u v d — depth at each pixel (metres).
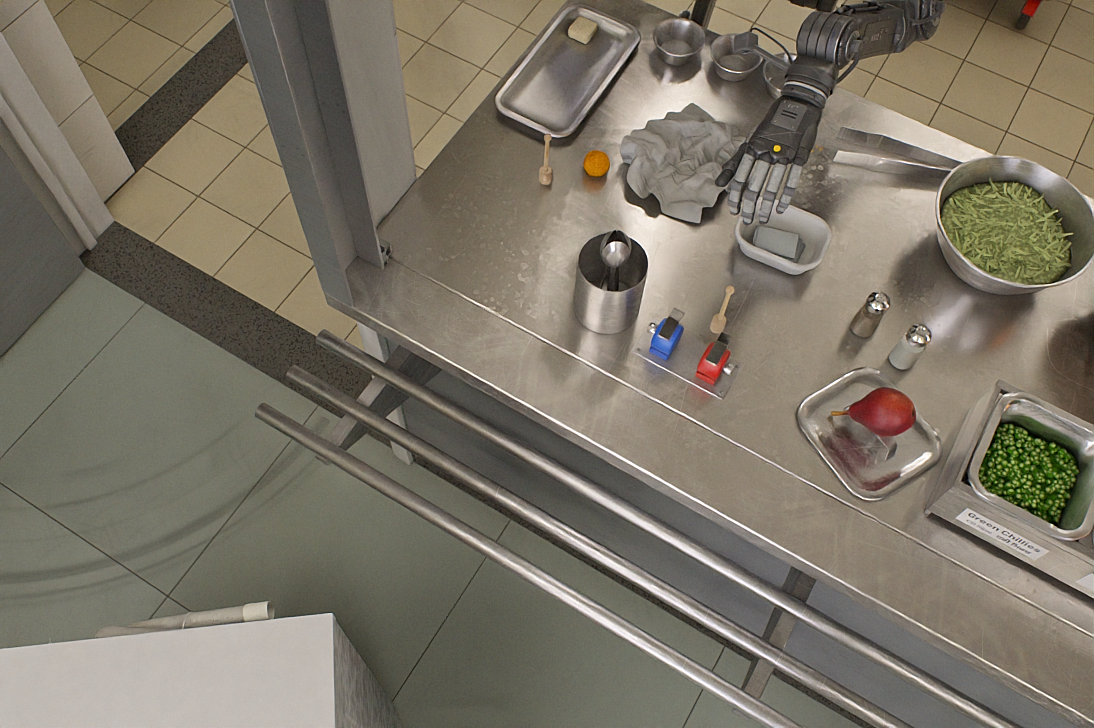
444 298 1.496
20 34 2.175
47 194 2.388
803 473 1.375
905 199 1.595
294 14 1.101
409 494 1.438
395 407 1.637
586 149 1.632
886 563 1.318
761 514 1.347
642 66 1.718
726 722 2.082
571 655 2.140
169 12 2.996
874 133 1.614
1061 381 1.447
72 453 2.337
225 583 2.201
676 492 1.369
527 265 1.526
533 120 1.647
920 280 1.524
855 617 1.650
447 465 1.460
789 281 1.520
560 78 1.698
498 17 3.008
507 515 2.283
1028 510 1.295
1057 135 2.829
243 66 2.901
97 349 2.465
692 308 1.495
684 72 1.713
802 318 1.490
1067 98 2.894
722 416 1.413
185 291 2.546
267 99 1.122
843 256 1.542
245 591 2.193
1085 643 1.273
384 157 1.469
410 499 1.434
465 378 1.461
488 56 2.934
